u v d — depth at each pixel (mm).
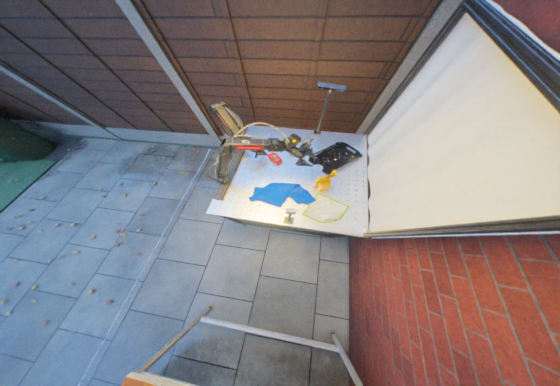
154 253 1685
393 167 808
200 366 1254
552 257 402
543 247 419
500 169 371
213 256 1648
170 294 1499
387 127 972
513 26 395
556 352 372
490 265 517
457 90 536
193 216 1873
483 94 445
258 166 1138
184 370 1247
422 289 739
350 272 1504
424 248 769
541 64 315
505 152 367
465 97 497
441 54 646
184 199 1988
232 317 1397
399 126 838
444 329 615
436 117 594
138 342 1339
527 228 285
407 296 814
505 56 414
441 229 449
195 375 1231
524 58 349
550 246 408
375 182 966
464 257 595
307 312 1394
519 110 368
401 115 834
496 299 488
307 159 1152
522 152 339
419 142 654
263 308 1420
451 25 600
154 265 1628
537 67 325
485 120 433
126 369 1262
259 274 1552
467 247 591
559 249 394
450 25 602
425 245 767
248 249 1669
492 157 390
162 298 1485
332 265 1566
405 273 855
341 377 1197
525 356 414
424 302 717
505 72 403
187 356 1285
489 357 479
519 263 455
